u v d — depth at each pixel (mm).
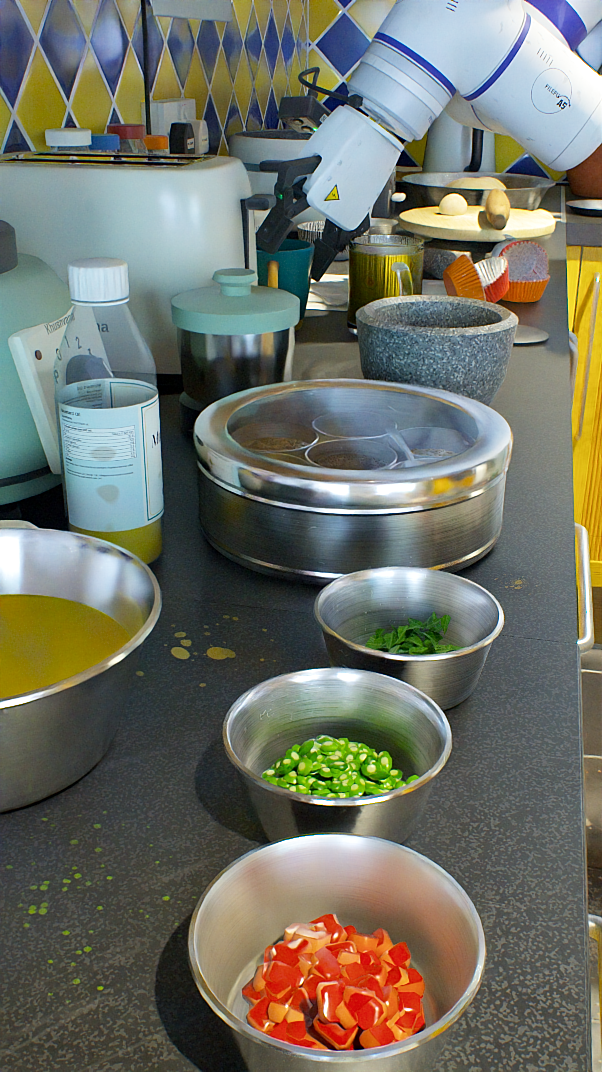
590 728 2057
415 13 1024
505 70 1048
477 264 1264
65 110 1270
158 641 560
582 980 358
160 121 1505
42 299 692
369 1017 308
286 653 550
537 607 597
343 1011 306
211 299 821
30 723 400
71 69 1275
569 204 2051
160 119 1504
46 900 390
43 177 908
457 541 619
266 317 798
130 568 492
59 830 424
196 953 316
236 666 538
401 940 362
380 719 459
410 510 593
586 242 1924
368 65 1052
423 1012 331
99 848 415
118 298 577
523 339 1116
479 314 872
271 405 705
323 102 2502
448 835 424
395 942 364
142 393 593
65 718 411
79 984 355
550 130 1086
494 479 630
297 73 2385
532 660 545
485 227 1605
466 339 787
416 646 532
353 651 484
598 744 2010
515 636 567
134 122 1484
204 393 829
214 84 1815
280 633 568
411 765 449
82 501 610
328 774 428
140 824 428
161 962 364
